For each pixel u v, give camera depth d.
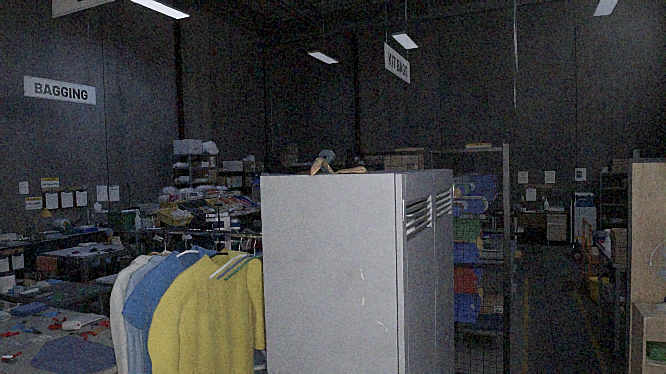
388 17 11.186
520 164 10.237
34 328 2.731
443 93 10.876
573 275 6.963
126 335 2.002
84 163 7.664
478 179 5.554
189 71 10.103
